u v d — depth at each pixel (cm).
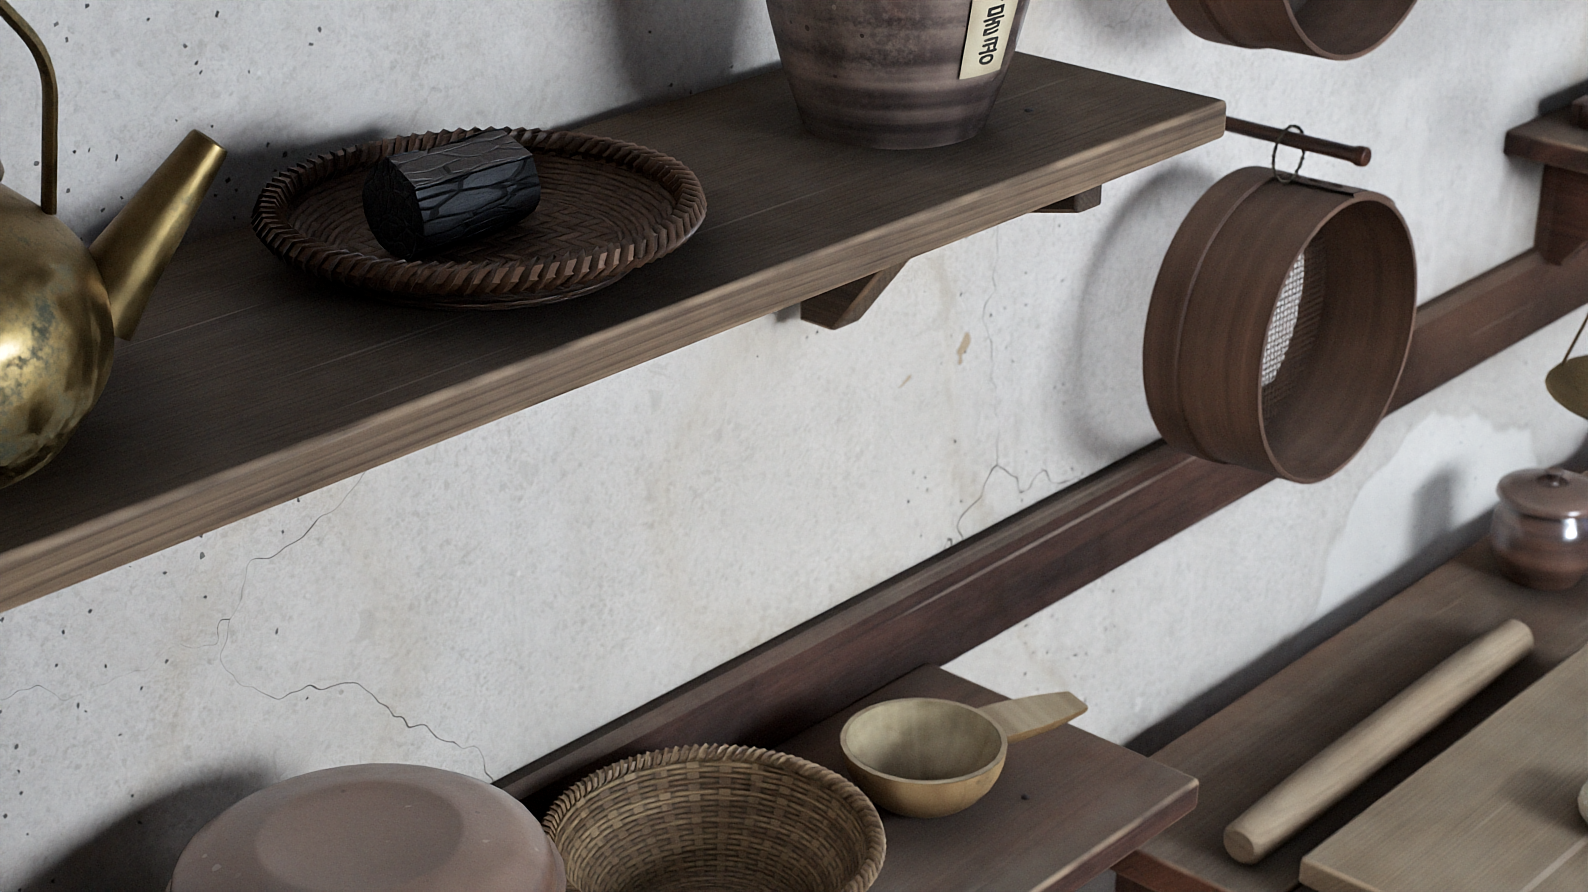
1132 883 204.2
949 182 136.9
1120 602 209.0
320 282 122.7
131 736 136.2
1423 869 188.7
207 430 106.8
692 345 160.7
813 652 177.0
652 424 160.1
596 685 163.2
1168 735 221.4
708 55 154.3
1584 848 191.4
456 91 140.3
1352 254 198.7
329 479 107.1
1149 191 194.7
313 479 106.5
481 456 149.7
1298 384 202.3
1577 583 238.4
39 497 100.8
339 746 147.8
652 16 149.9
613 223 128.2
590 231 127.1
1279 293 181.1
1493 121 234.2
